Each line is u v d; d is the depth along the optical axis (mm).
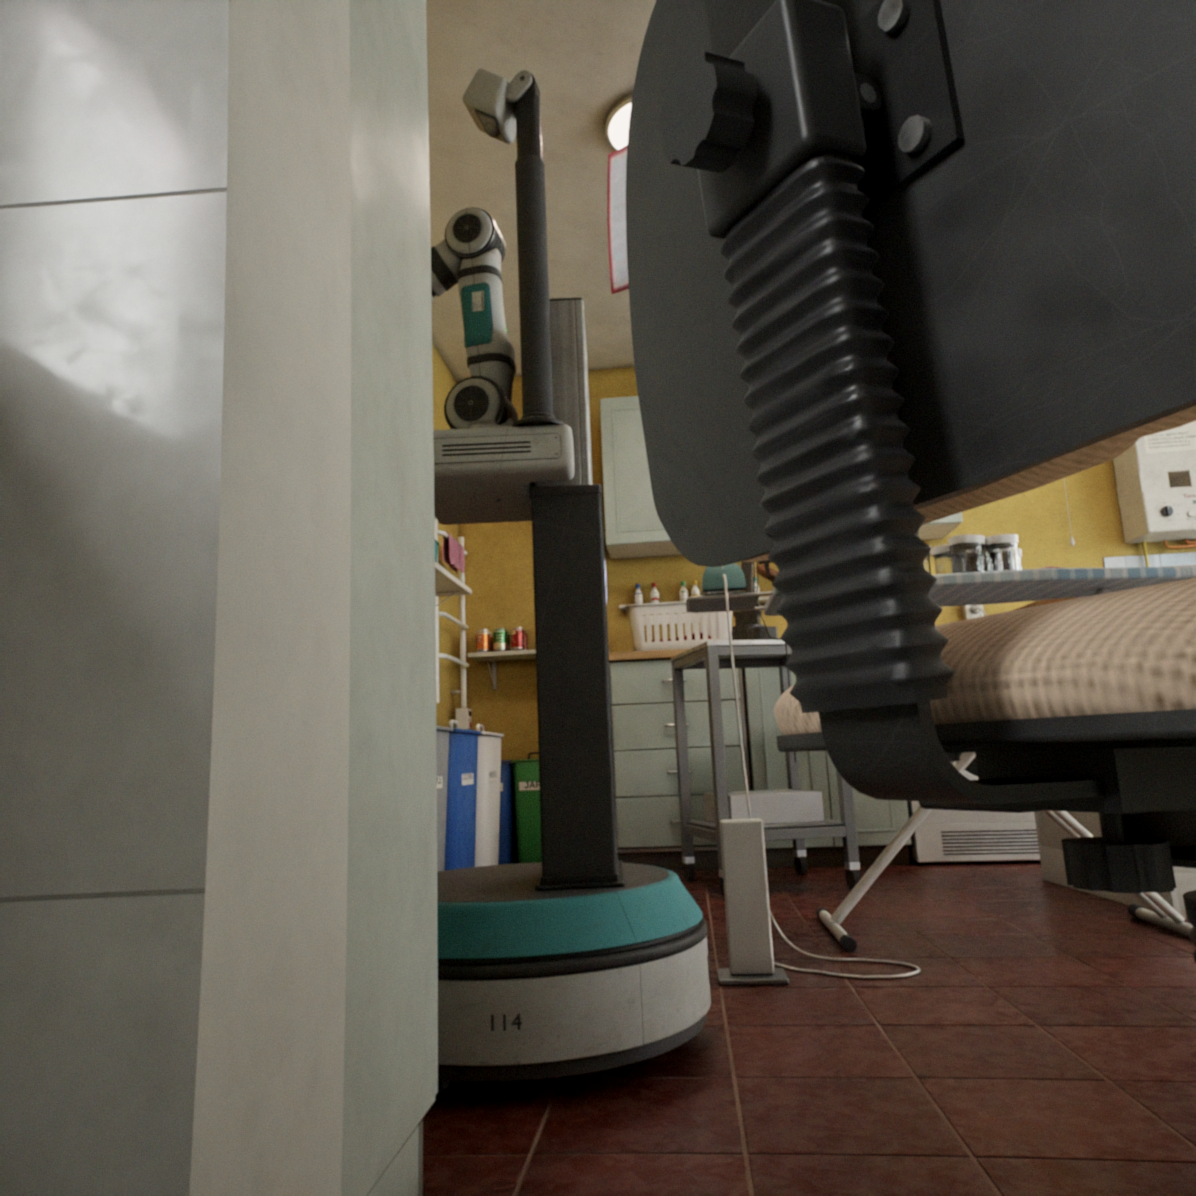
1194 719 278
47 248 550
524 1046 1245
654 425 538
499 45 2592
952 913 2563
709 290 469
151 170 553
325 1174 608
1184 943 2121
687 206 483
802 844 3468
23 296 546
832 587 332
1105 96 287
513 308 4052
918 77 339
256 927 528
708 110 333
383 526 985
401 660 1020
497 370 1694
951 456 339
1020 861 3648
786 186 339
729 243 372
